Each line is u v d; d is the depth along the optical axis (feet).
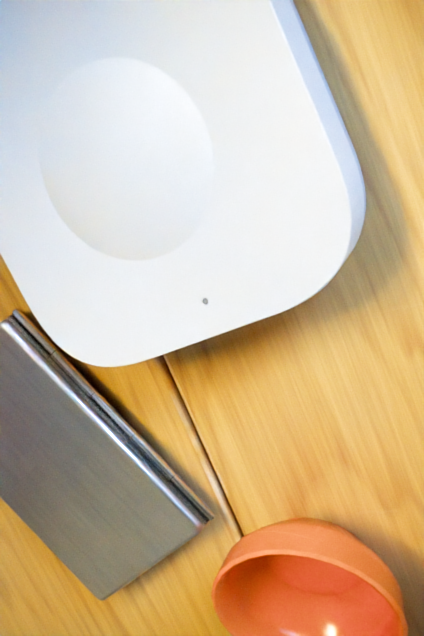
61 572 0.819
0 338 0.667
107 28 0.460
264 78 0.432
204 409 0.648
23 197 0.539
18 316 0.666
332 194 0.442
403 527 0.609
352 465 0.606
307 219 0.455
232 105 0.446
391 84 0.480
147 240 0.505
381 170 0.504
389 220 0.515
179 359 0.638
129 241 0.511
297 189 0.450
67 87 0.487
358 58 0.483
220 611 0.617
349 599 0.646
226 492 0.675
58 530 0.737
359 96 0.492
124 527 0.695
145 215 0.495
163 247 0.504
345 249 0.452
